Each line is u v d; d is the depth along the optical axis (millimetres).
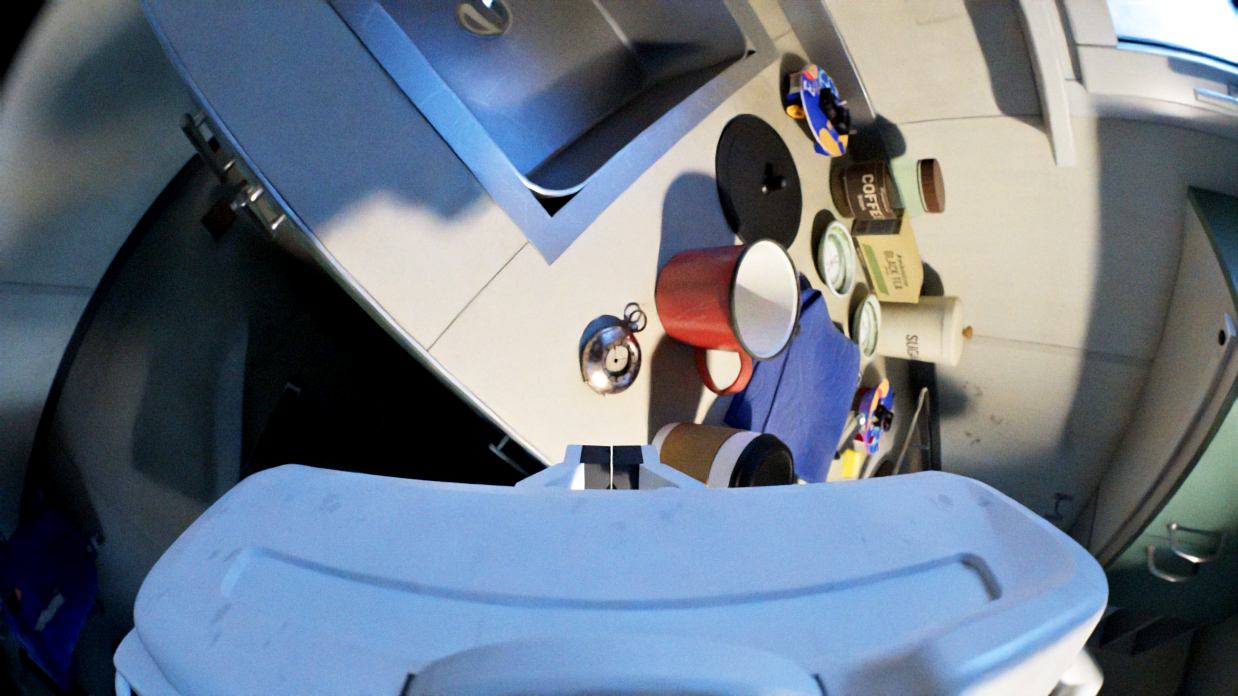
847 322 566
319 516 71
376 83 182
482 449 1169
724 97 358
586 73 421
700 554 73
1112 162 251
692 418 380
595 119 439
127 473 495
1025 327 543
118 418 480
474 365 253
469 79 342
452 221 231
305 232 177
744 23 367
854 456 609
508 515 82
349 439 748
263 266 734
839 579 63
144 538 515
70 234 214
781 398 454
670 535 78
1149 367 353
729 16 359
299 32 141
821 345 495
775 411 450
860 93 452
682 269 315
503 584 62
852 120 495
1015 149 361
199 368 649
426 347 232
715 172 363
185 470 625
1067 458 635
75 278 281
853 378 517
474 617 57
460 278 240
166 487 582
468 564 66
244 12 110
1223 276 110
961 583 59
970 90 349
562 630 56
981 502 79
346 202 189
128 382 503
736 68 365
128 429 503
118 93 167
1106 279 360
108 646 317
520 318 268
